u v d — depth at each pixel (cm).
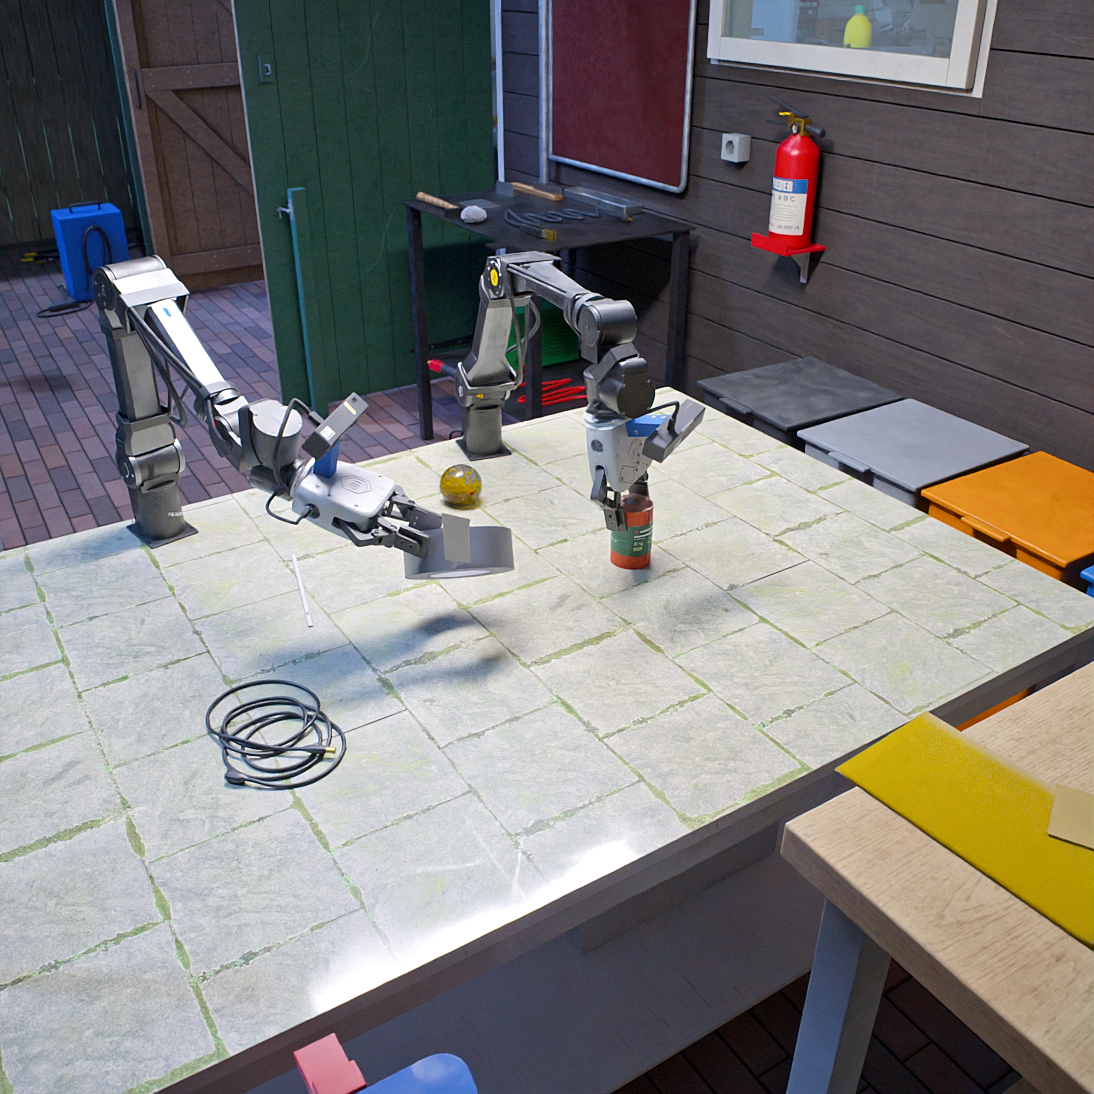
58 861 102.7
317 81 345.1
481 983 146.9
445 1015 142.3
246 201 528.9
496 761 116.0
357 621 140.4
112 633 137.9
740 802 110.3
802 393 252.0
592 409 139.6
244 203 528.8
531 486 175.8
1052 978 69.2
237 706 123.4
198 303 521.5
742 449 188.9
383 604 144.1
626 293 347.2
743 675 129.8
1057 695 96.3
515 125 378.1
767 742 118.7
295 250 354.4
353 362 396.1
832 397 249.7
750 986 146.2
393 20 350.0
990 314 231.6
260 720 122.2
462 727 121.2
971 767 87.4
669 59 292.9
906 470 214.4
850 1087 94.9
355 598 145.4
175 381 423.9
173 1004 88.5
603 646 135.3
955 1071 159.2
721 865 161.1
